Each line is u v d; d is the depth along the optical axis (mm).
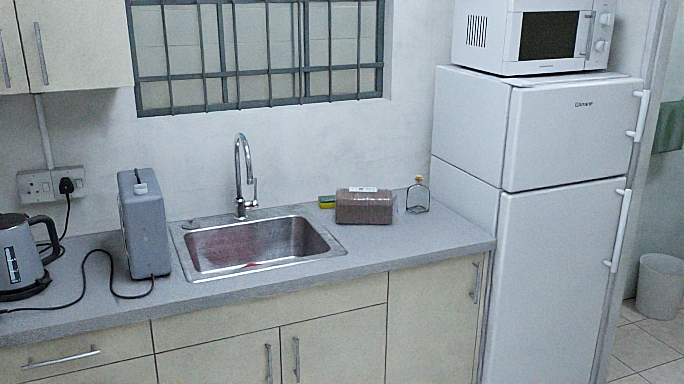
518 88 1906
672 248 3453
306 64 2314
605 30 2118
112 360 1708
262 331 1874
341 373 2057
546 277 2220
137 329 1706
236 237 2212
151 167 2129
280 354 1941
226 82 2217
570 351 2422
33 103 1914
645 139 2226
